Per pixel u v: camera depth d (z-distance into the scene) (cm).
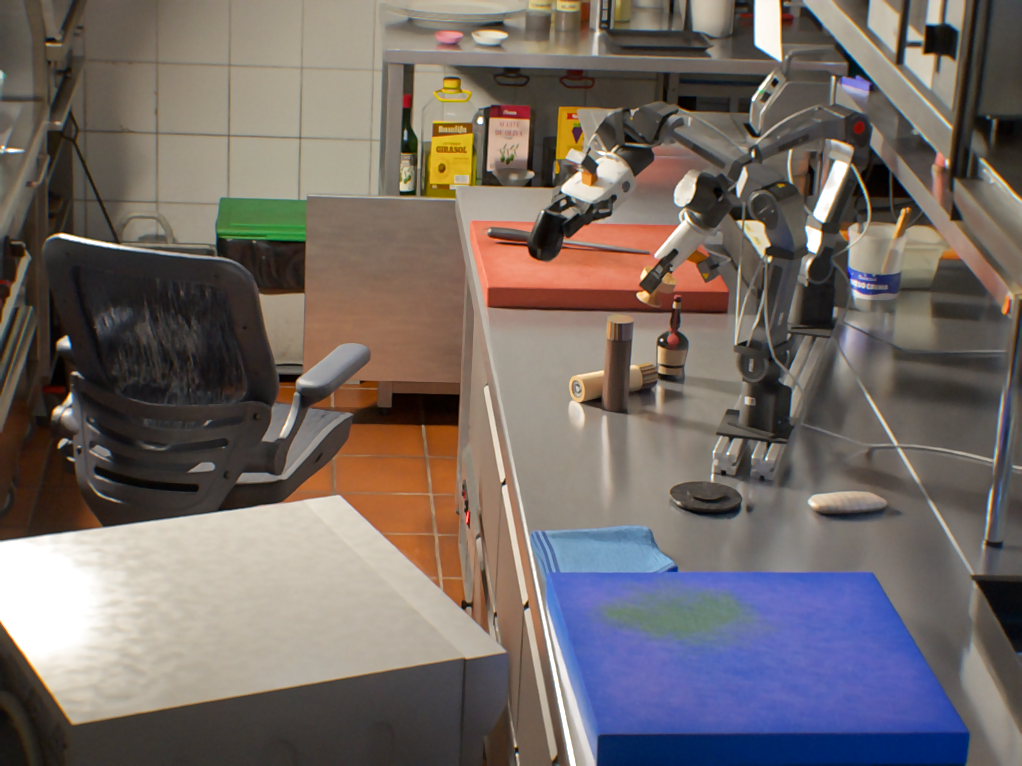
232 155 731.9
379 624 367.7
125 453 496.6
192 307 485.2
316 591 377.3
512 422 460.8
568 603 376.6
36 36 634.6
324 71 725.1
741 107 974.2
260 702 346.6
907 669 361.2
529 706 410.0
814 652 364.9
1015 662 358.7
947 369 500.1
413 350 671.4
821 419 470.1
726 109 974.0
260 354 489.5
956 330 523.4
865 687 355.2
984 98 306.1
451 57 662.1
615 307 525.2
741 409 450.6
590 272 533.9
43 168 618.5
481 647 362.5
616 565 398.0
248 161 732.8
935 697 353.4
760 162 487.3
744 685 353.9
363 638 363.1
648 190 579.0
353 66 725.2
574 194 447.2
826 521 424.1
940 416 474.6
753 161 485.0
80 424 504.1
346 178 736.4
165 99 725.0
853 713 347.5
